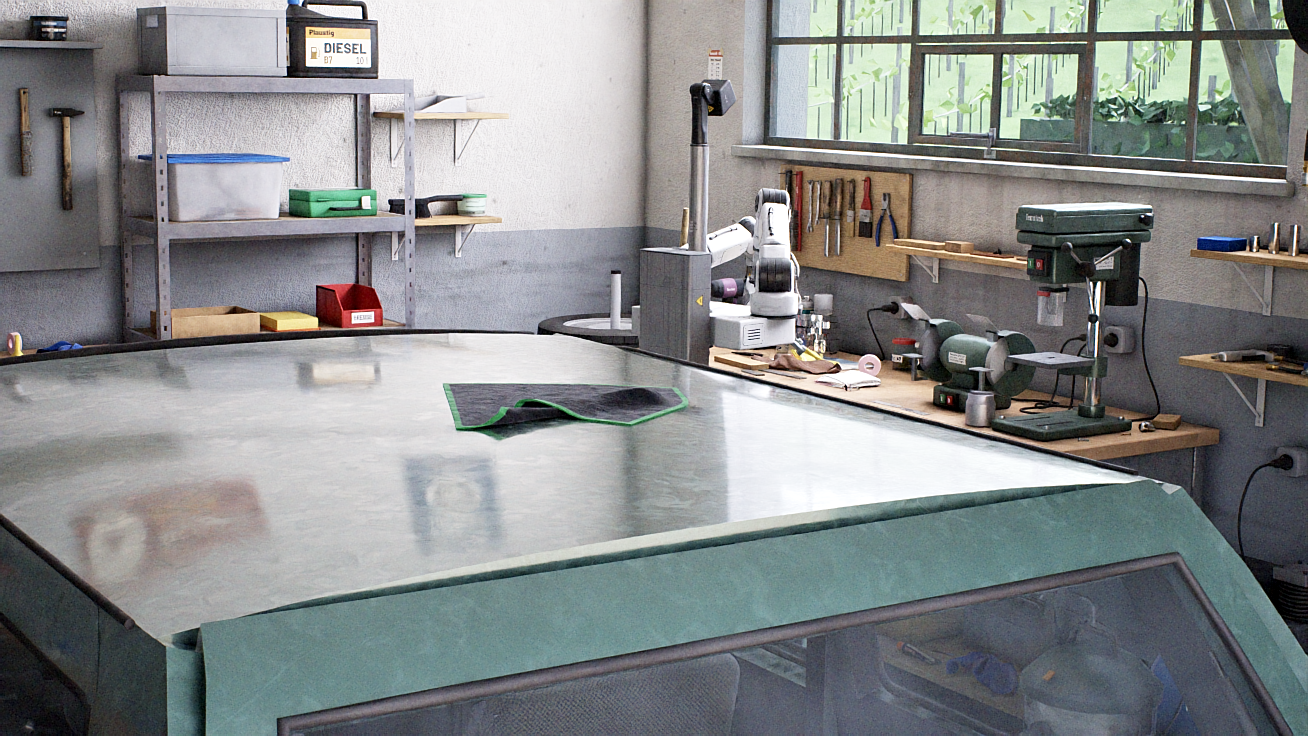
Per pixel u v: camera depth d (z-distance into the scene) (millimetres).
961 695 5515
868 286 6196
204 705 1485
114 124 6131
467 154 6862
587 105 7112
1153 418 5103
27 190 5986
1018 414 5149
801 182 6418
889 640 5514
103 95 6101
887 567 1871
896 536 1914
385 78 6641
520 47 6920
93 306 6179
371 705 1538
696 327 4949
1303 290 4733
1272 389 4834
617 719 2748
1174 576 2087
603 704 2723
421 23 6686
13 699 3035
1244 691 2054
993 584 1926
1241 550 4690
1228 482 4980
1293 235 4588
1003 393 5089
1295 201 4734
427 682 1576
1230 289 4926
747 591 1776
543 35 6967
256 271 6474
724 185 6854
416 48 6690
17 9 5914
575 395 2483
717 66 6832
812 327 6216
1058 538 2003
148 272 6265
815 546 1860
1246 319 4889
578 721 2708
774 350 6292
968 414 4963
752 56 6710
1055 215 4711
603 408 2364
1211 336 4990
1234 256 4633
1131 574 2069
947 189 5830
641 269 5033
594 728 2730
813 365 5846
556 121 7047
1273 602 4568
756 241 5244
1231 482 4971
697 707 2830
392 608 1614
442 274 6869
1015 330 5620
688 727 2835
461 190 6867
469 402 2407
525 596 1676
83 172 6076
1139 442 4804
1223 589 2086
